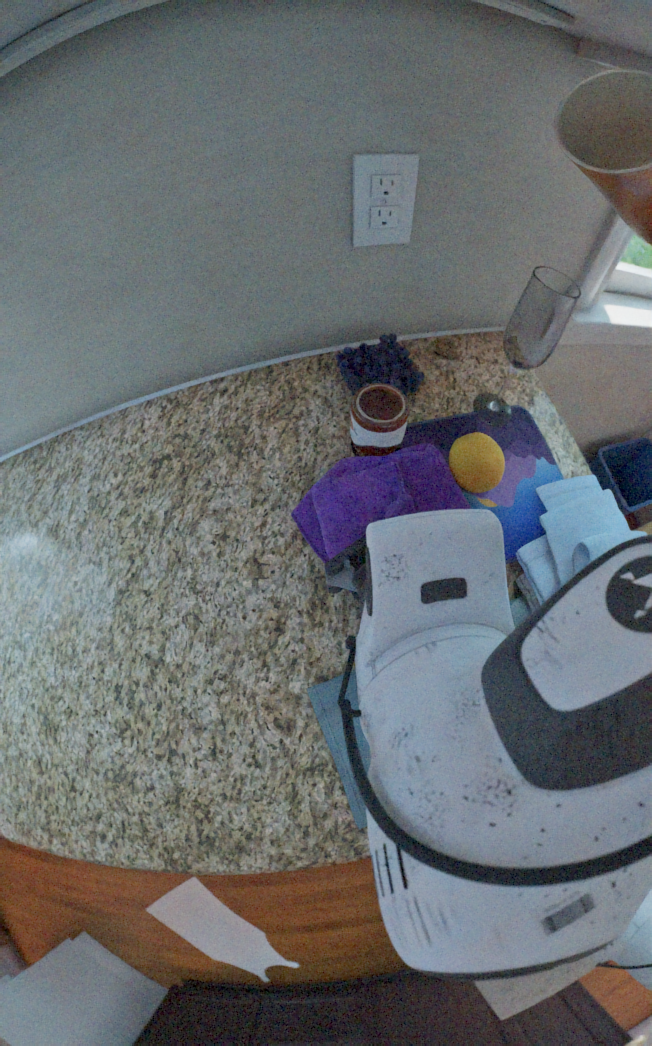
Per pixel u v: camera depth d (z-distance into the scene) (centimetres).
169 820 28.0
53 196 18.1
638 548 9.3
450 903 5.3
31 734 30.7
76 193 19.1
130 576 38.5
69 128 12.8
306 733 32.1
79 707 32.6
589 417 90.0
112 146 16.5
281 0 7.3
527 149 22.5
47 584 38.2
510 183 27.2
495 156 24.0
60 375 38.2
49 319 30.3
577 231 33.1
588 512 35.6
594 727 6.4
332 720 32.2
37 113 9.6
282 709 33.1
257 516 40.8
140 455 44.6
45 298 27.6
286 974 64.8
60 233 22.0
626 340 55.1
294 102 17.7
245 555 39.1
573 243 35.2
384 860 7.9
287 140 21.4
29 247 21.4
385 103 18.6
